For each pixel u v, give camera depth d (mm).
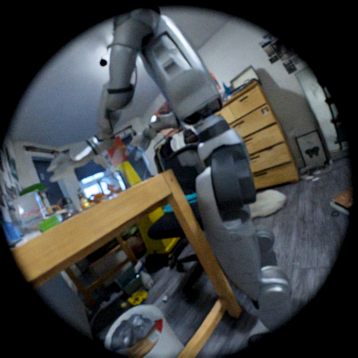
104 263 1314
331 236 592
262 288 283
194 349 352
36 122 1624
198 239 484
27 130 1621
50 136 2138
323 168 1287
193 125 344
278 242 832
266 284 283
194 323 590
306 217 868
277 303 262
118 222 335
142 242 1671
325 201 866
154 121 546
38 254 211
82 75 1429
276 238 876
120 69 259
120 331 372
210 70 1957
